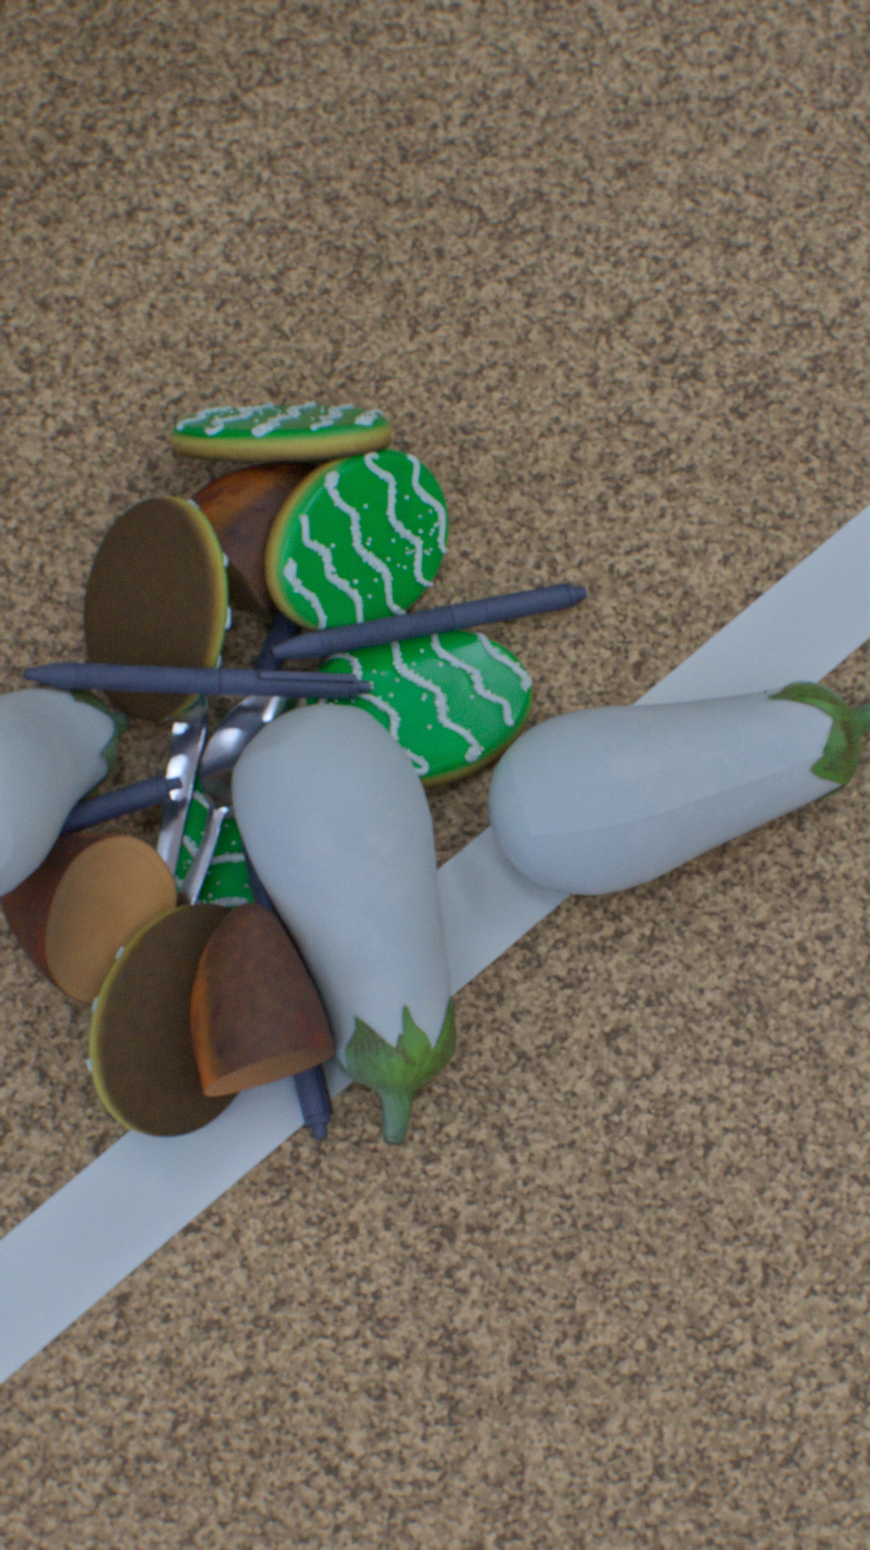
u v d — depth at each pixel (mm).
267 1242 1272
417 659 1335
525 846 1268
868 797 1337
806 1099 1294
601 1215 1277
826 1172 1284
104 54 1454
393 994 1247
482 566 1370
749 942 1316
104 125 1441
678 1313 1264
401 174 1434
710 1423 1250
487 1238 1273
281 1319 1262
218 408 1374
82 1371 1254
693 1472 1243
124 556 1317
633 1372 1256
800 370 1403
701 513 1380
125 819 1330
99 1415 1248
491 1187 1280
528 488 1383
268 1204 1277
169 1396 1251
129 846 1268
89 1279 1265
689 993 1308
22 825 1189
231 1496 1238
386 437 1332
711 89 1451
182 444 1339
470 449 1389
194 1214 1274
